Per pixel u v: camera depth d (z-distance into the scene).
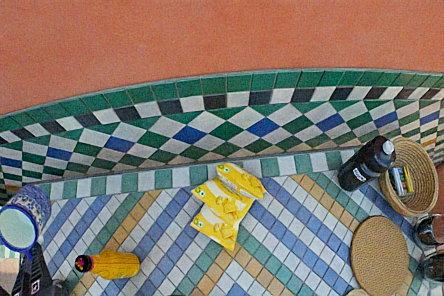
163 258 0.568
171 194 0.616
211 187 0.525
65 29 0.286
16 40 0.275
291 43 0.372
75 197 0.613
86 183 0.624
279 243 0.578
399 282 0.527
